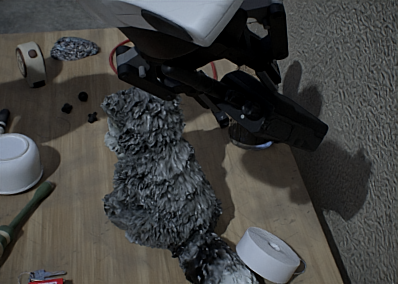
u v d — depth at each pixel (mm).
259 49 545
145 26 420
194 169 989
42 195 1081
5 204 1081
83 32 1508
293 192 1111
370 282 979
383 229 916
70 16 3165
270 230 1044
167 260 994
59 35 1497
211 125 1249
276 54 534
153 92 558
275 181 1132
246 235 942
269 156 1182
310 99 1203
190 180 974
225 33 504
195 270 943
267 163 1167
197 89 538
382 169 904
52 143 1202
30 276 960
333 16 1051
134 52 527
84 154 1180
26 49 1315
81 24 3107
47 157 1172
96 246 1014
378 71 893
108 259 994
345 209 1062
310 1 1161
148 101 975
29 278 960
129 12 409
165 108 971
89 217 1061
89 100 1306
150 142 962
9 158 1068
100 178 1132
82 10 3212
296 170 1154
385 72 871
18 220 1032
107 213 1037
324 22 1096
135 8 400
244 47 529
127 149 976
